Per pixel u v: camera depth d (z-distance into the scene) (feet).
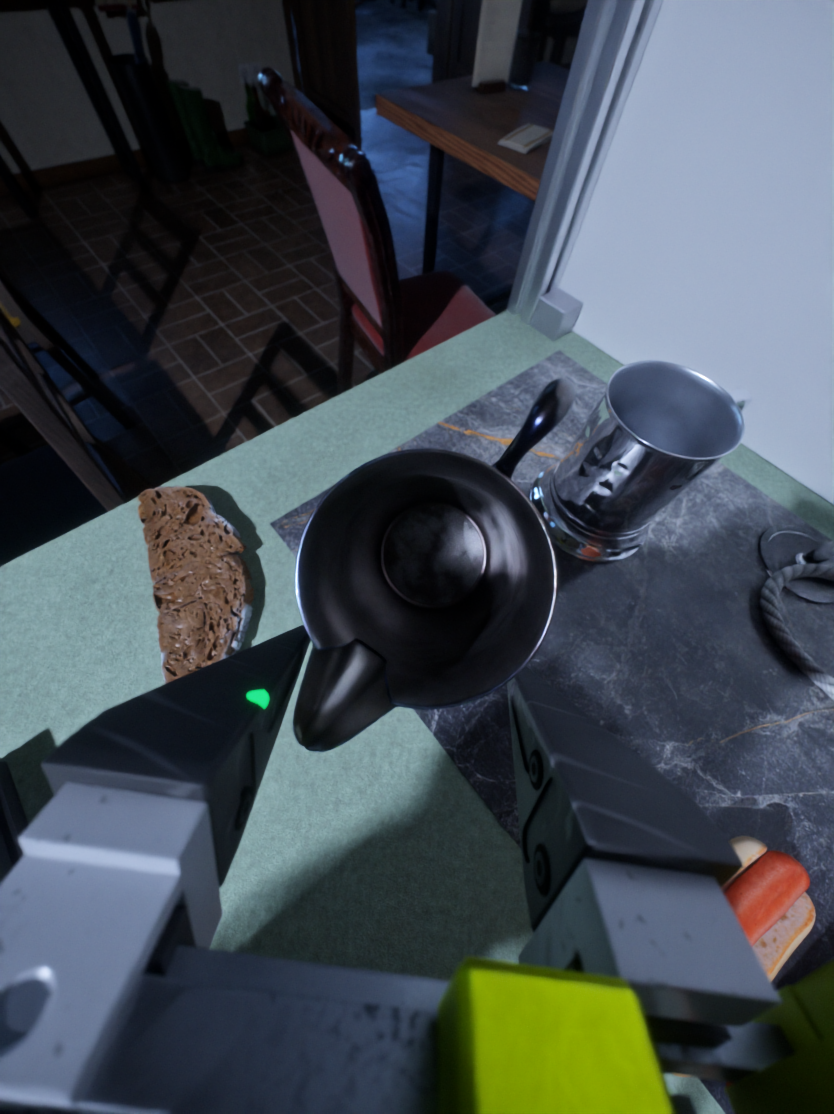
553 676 0.931
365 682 0.376
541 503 1.112
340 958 0.686
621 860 0.207
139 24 6.524
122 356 5.548
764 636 1.011
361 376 5.648
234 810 0.244
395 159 9.171
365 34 13.929
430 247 4.918
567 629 0.988
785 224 0.983
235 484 1.137
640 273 1.284
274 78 2.556
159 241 6.971
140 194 7.707
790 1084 0.176
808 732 0.906
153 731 0.222
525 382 1.413
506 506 0.350
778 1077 0.181
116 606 0.951
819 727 0.913
